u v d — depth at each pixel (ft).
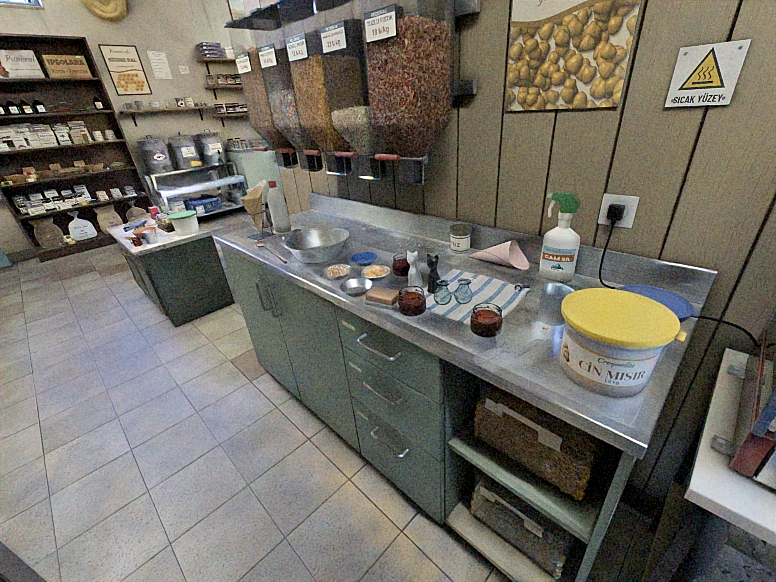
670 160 2.706
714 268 2.774
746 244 2.590
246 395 6.327
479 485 3.762
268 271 4.496
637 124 2.760
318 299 3.812
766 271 2.572
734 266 2.685
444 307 3.110
